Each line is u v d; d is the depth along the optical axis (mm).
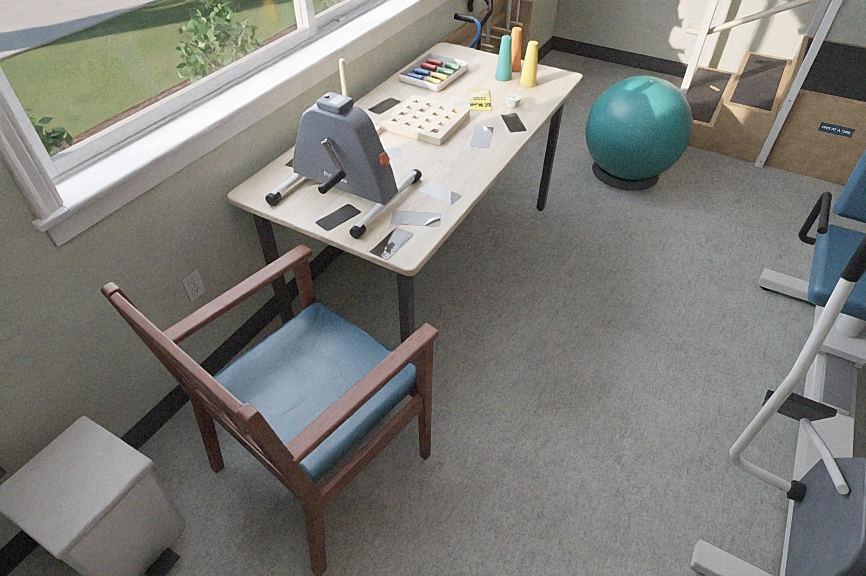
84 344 1727
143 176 1679
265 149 2111
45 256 1523
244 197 1922
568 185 3239
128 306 1327
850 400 2034
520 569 1778
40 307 1562
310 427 1366
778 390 1509
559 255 2817
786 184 3239
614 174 3159
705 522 1882
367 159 1735
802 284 2570
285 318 2372
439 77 2517
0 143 1310
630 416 2166
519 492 1954
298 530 1865
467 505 1923
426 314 2539
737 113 3278
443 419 2158
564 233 2937
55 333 1629
